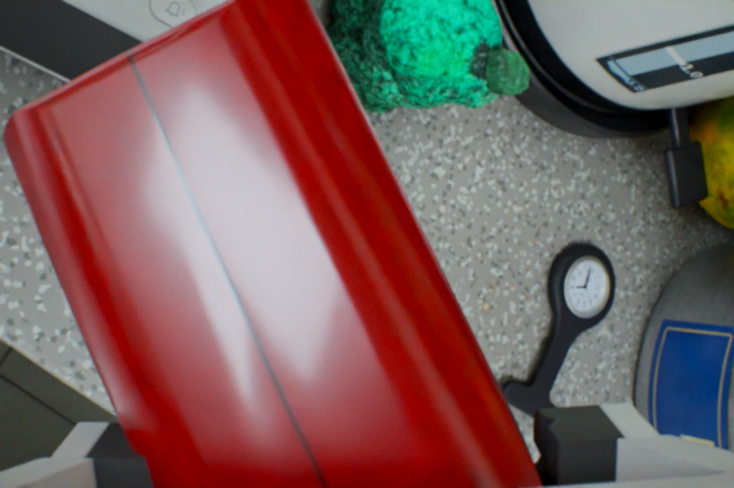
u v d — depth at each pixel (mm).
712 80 359
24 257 308
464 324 120
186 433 114
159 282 116
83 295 120
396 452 111
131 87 119
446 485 110
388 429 111
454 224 403
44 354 312
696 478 87
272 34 119
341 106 121
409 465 111
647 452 115
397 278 116
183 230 116
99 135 118
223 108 117
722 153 440
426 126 395
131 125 118
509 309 419
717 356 418
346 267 114
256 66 117
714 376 417
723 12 318
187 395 114
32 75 309
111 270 117
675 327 447
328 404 112
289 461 112
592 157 446
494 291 414
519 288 422
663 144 473
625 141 458
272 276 114
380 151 123
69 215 119
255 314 114
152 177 117
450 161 401
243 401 113
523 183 423
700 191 429
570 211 438
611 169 453
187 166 117
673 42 344
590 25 364
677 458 111
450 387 114
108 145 118
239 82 117
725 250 473
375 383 112
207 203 116
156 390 115
